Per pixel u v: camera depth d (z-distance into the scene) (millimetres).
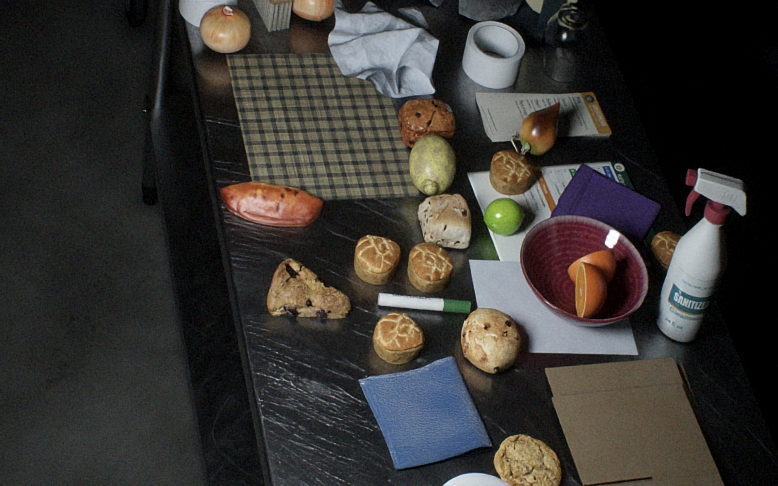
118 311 3722
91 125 4071
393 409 2523
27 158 3967
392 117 2937
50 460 3446
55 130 4040
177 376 3637
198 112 2885
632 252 2741
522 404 2582
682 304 2671
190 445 3528
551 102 3029
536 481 2476
